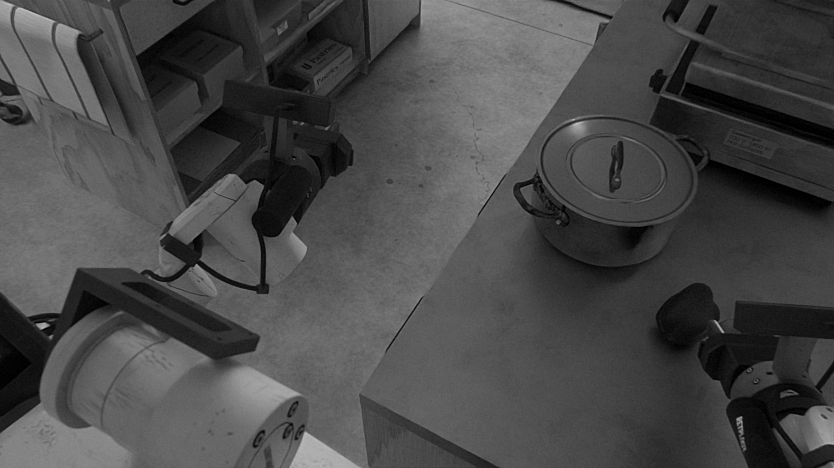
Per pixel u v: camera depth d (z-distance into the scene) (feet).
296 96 2.438
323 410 6.181
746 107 3.689
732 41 3.749
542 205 3.464
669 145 3.547
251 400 0.965
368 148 8.407
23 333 1.463
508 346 3.227
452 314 3.339
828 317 2.218
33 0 5.626
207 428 0.934
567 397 3.061
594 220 3.218
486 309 3.360
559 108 4.351
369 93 9.094
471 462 2.967
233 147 7.651
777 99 3.517
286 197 2.347
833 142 3.544
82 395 1.016
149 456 0.951
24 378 1.454
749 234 3.691
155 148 6.337
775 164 3.755
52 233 7.481
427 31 10.033
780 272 3.527
